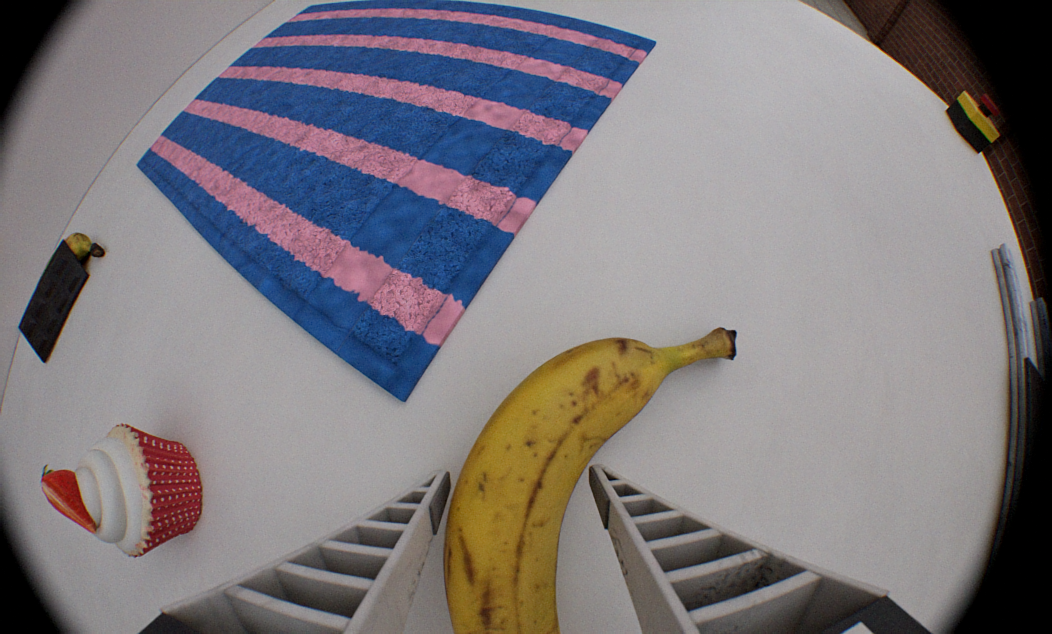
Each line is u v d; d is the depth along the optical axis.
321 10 0.280
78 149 0.211
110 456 0.083
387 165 0.168
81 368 0.154
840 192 0.151
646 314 0.136
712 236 0.145
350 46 0.226
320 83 0.209
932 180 0.154
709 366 0.127
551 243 0.149
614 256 0.145
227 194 0.178
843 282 0.133
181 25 0.256
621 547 0.069
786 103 0.179
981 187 0.151
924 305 0.122
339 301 0.144
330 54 0.226
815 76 0.195
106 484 0.073
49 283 0.156
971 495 0.077
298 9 0.310
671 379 0.127
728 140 0.166
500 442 0.093
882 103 0.188
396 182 0.163
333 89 0.202
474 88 0.185
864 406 0.112
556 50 0.196
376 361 0.134
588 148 0.167
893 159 0.161
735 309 0.134
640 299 0.138
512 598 0.076
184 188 0.190
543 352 0.134
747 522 0.105
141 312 0.161
